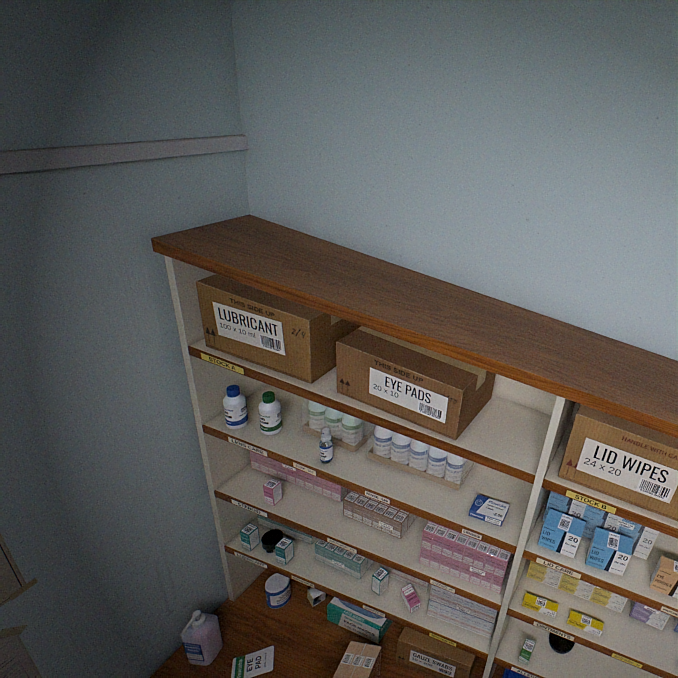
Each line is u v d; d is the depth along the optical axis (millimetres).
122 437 1034
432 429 1021
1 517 865
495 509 1146
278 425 1195
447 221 1049
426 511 1120
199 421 1164
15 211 748
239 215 1133
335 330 1078
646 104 863
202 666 1356
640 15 808
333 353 1099
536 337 977
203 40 931
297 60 974
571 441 953
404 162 1014
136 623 1232
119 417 1014
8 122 709
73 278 852
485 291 1102
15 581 922
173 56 890
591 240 993
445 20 880
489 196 1003
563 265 1031
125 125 852
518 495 1225
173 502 1220
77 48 756
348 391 1041
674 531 965
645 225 955
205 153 993
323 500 1332
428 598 1402
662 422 846
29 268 788
